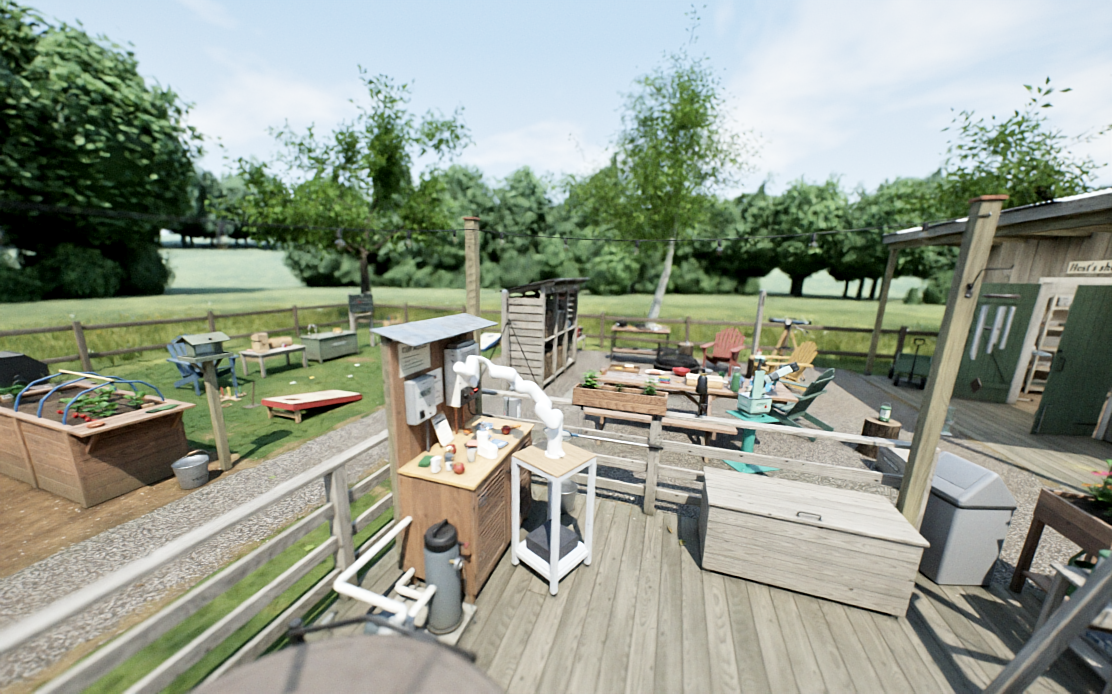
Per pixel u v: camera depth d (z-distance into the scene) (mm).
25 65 23291
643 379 4912
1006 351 6395
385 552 2861
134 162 26215
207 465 3737
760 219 40562
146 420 3650
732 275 45423
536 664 2052
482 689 1109
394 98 14921
